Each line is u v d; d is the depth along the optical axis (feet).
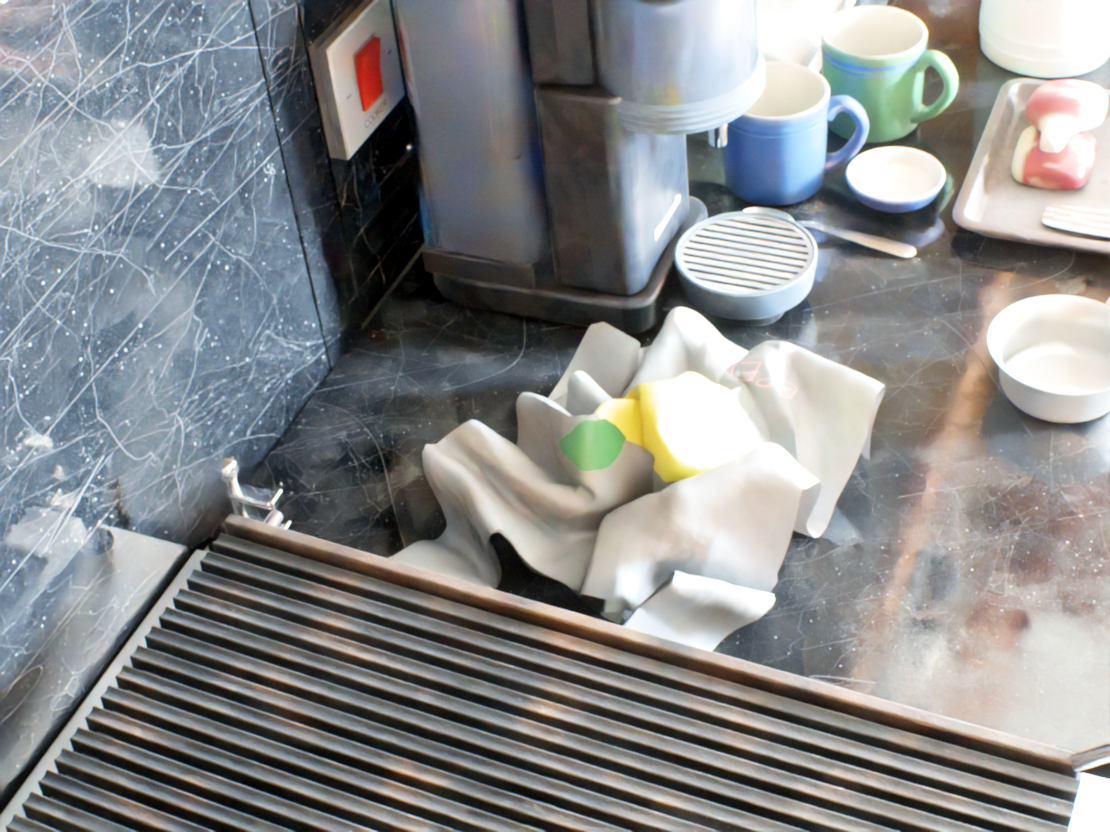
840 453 3.508
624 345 3.815
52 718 3.266
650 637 3.037
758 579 3.312
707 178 4.484
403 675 3.032
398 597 3.150
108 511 3.313
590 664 3.049
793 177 4.295
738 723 2.916
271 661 3.078
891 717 2.897
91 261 3.107
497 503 3.466
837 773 2.832
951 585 3.372
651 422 3.362
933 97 4.683
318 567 3.217
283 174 3.672
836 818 2.769
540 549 3.462
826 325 3.998
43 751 3.258
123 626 3.438
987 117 4.588
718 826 2.784
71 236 3.038
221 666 3.061
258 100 3.520
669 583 3.173
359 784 2.852
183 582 3.550
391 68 3.968
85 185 3.045
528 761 2.875
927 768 2.832
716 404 3.412
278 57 3.557
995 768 2.822
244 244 3.584
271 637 3.119
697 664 3.005
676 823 2.776
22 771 3.205
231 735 2.939
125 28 3.057
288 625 3.114
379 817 2.805
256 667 3.047
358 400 3.949
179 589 3.185
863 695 2.924
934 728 2.873
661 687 2.976
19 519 3.057
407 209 4.250
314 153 3.775
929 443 3.675
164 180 3.269
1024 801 2.772
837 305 4.049
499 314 4.137
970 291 4.044
